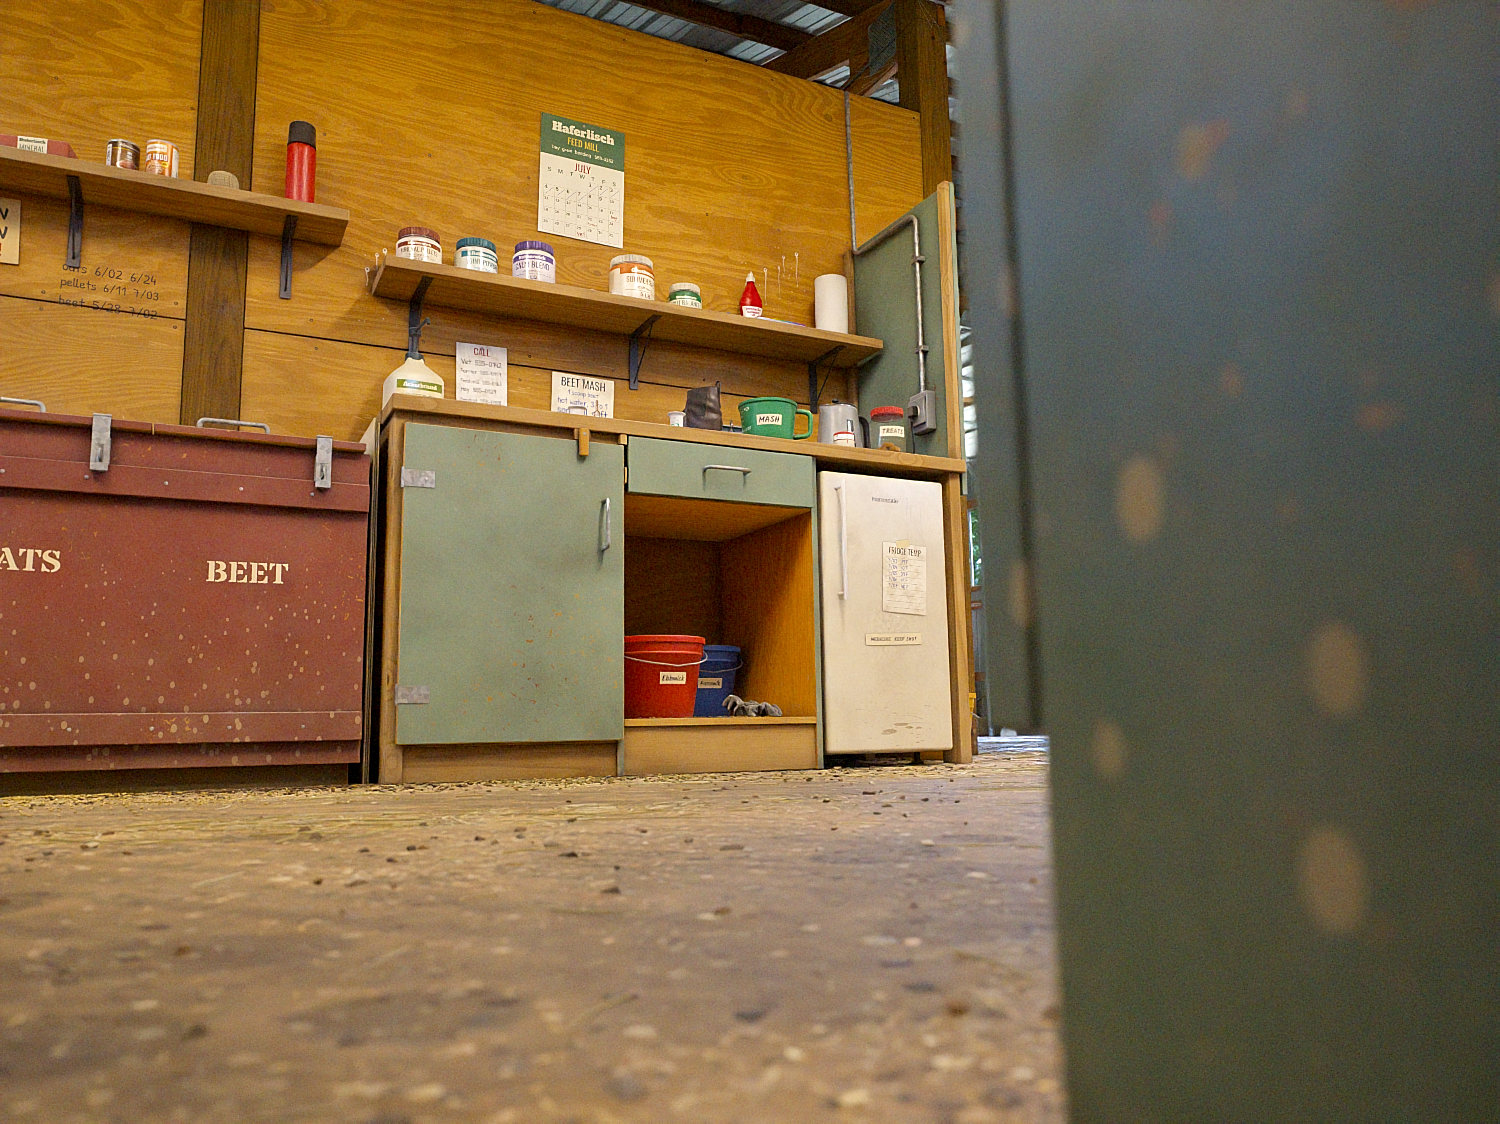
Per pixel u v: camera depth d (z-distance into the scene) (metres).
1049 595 0.254
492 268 3.237
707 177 3.787
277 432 3.043
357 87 3.273
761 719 2.933
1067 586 0.249
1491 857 0.166
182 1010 0.455
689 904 0.707
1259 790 0.203
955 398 3.383
